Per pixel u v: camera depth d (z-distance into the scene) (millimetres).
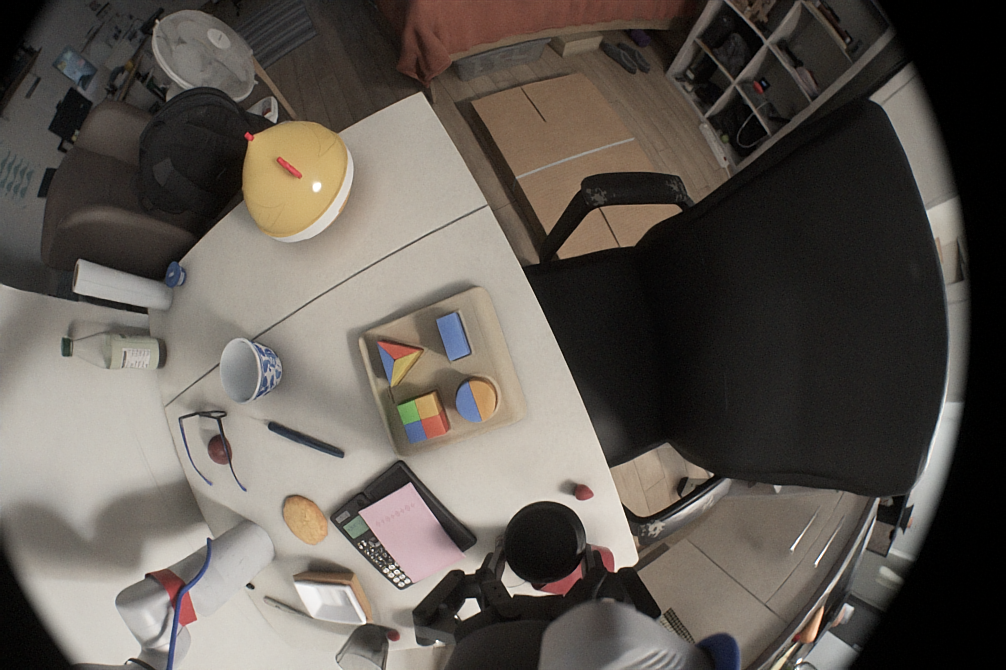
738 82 798
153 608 93
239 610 319
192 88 391
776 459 262
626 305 625
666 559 780
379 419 387
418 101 443
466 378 370
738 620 297
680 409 504
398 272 408
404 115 441
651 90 1231
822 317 198
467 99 1262
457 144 1231
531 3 817
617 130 1092
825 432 176
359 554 363
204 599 176
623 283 628
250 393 365
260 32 1535
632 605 91
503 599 118
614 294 627
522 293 396
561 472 365
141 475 293
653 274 566
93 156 334
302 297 413
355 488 377
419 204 419
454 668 62
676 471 1005
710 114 1117
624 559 338
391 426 370
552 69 1268
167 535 280
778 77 643
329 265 416
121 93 722
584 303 631
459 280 402
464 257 406
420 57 929
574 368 615
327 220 364
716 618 370
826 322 191
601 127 1097
